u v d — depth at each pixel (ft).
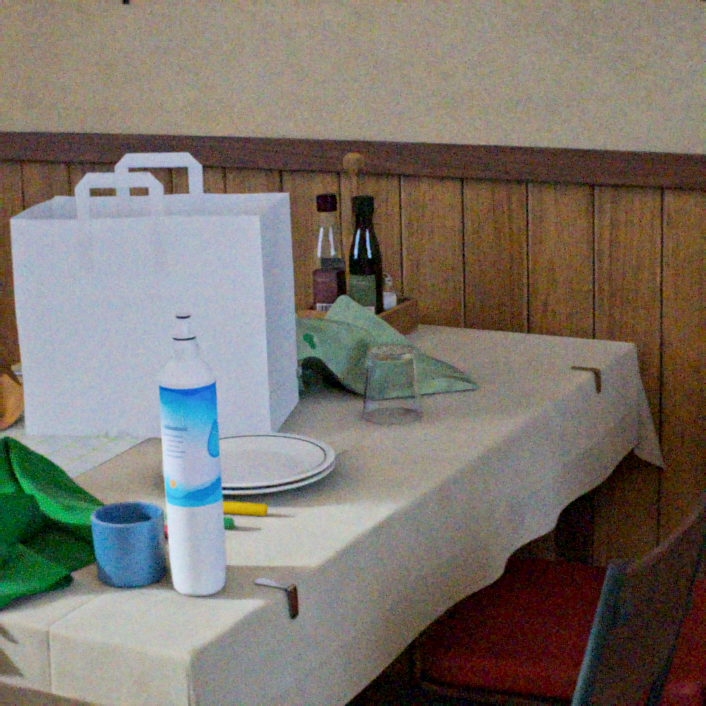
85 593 5.419
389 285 8.579
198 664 4.961
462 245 8.826
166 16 9.325
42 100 9.849
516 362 8.040
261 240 6.772
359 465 6.612
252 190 9.327
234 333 6.874
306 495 6.289
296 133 9.116
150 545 5.438
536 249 8.628
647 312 8.426
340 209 9.120
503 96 8.516
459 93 8.624
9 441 6.410
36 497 6.096
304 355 7.786
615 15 8.145
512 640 7.299
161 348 6.939
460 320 8.919
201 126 9.383
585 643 7.235
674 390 8.453
